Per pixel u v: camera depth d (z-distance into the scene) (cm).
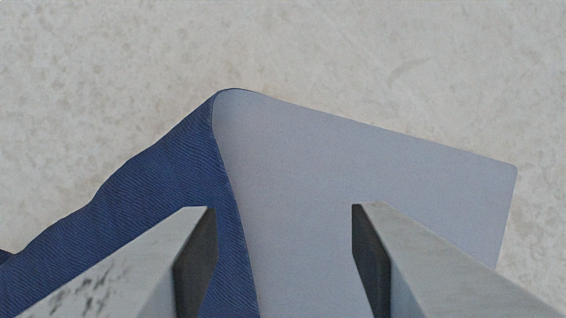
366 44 25.9
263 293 24.1
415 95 25.8
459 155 25.5
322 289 24.4
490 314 5.3
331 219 24.7
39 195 23.8
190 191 22.6
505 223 25.3
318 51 25.6
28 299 22.3
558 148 26.2
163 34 25.1
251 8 25.5
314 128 25.1
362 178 25.0
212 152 21.4
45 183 23.9
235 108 24.1
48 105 24.3
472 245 25.1
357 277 24.5
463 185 25.4
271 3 25.7
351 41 25.8
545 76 26.5
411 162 25.3
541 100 26.3
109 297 6.1
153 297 6.2
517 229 25.6
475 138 25.9
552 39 26.7
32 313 5.7
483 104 26.1
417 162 25.3
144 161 22.2
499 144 25.9
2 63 24.3
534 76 26.4
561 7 26.9
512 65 26.4
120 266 7.1
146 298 6.0
